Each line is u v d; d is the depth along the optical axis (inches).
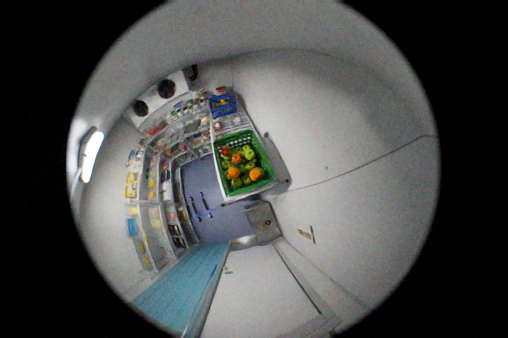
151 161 36.79
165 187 44.25
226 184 22.31
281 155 23.61
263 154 21.64
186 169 83.30
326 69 2.72
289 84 9.42
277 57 6.38
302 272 10.79
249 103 30.76
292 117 13.76
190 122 52.06
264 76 13.34
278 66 8.05
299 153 16.07
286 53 4.56
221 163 25.89
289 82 9.09
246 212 45.84
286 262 19.91
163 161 59.40
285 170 23.99
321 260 9.03
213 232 62.87
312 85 6.03
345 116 4.45
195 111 36.75
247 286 10.56
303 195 18.10
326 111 6.66
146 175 30.31
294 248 27.91
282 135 19.67
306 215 17.70
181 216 55.78
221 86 40.05
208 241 57.44
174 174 70.83
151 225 20.38
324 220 11.14
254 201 79.22
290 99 11.60
